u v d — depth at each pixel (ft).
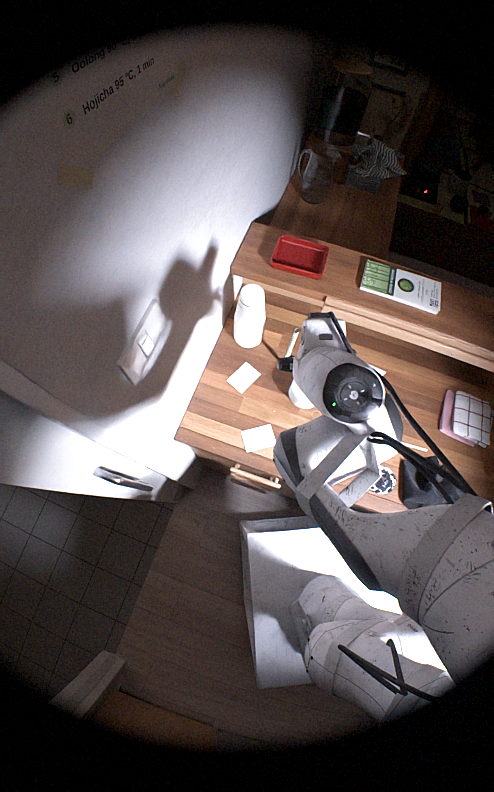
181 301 1.955
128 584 4.975
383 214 3.992
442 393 3.103
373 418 1.230
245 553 4.759
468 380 3.161
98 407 1.412
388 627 1.452
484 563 0.659
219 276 2.575
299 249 2.828
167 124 1.120
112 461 2.090
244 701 4.366
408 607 0.776
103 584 4.959
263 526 4.904
